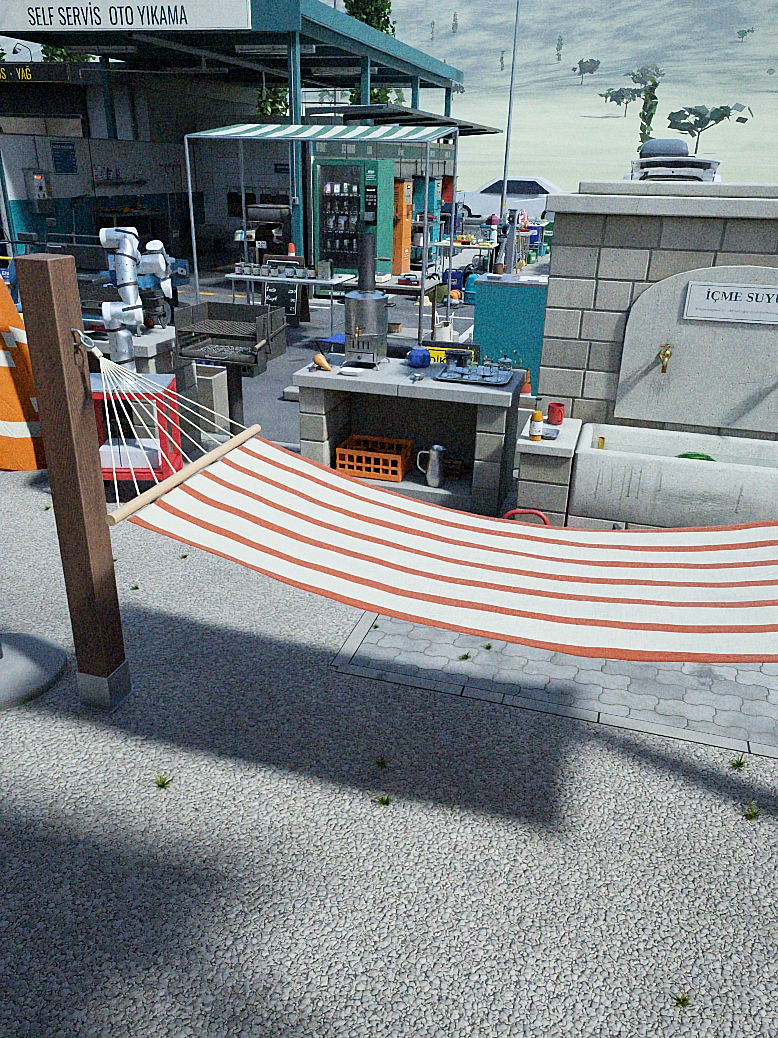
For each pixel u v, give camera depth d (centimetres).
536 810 252.0
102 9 1051.3
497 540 252.3
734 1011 194.7
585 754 276.4
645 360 399.4
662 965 205.0
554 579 228.5
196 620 350.6
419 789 259.1
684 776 267.8
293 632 343.2
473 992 197.0
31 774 262.3
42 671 305.3
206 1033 186.8
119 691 295.5
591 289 396.2
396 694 304.8
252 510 240.9
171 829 241.9
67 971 200.2
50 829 241.3
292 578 213.4
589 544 250.2
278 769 266.2
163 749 274.2
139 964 202.1
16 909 216.1
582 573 230.9
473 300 1142.3
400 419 503.3
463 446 498.0
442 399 439.6
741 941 212.0
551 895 223.2
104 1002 193.2
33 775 261.9
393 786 260.1
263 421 618.6
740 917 218.6
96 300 503.7
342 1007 192.9
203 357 476.4
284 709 295.2
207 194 1767.0
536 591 220.8
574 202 380.1
